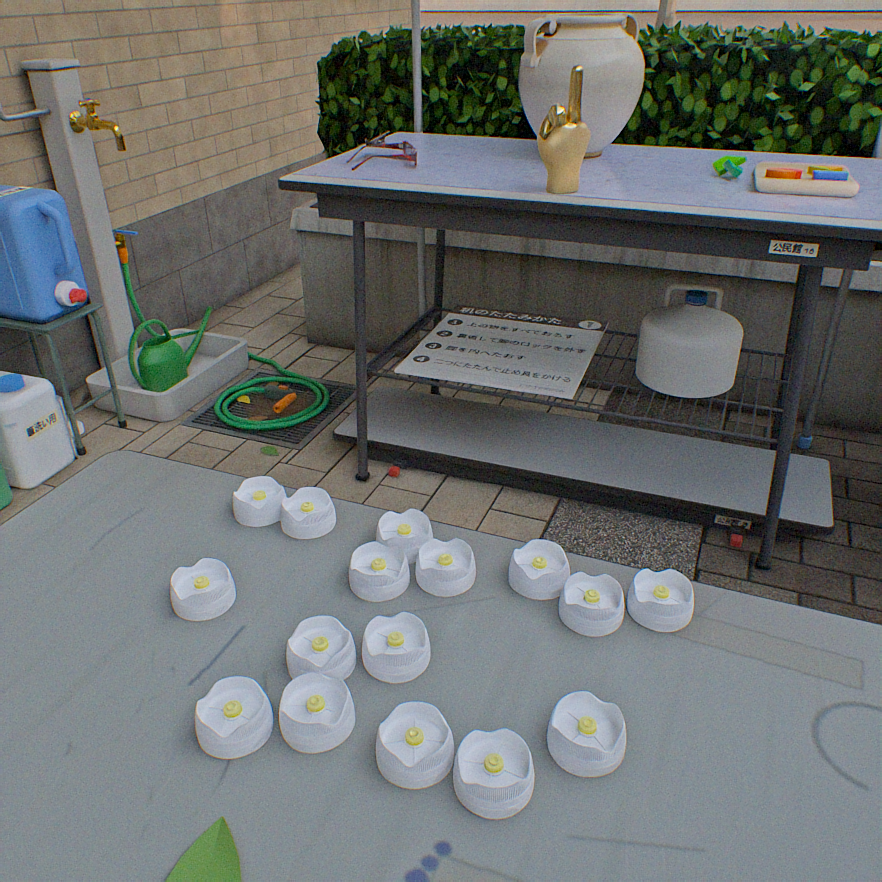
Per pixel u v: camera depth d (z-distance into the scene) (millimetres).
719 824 382
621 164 1693
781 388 1962
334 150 2463
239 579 543
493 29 2239
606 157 1760
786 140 1969
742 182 1533
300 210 2520
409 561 554
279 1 3069
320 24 3358
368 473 2001
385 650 467
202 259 2920
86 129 2187
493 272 2371
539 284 2334
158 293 2736
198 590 514
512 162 1728
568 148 1430
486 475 1973
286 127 3265
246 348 2551
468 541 576
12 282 1915
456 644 487
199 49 2708
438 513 1874
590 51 1588
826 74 1854
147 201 2611
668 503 1787
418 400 2205
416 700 450
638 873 362
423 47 2195
